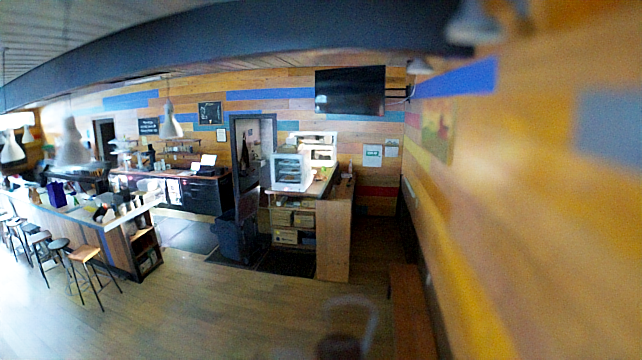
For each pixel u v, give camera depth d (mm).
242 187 6426
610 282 431
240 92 5116
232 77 5060
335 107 4187
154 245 3292
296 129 5145
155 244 3315
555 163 752
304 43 1621
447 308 1751
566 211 675
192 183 5121
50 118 6341
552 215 751
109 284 2758
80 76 1964
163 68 1826
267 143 7311
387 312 2747
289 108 5058
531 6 796
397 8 1476
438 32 1476
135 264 2872
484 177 1388
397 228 4871
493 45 1207
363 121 4914
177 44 1740
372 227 4936
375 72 3615
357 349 1520
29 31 1167
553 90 748
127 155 6008
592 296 485
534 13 787
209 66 4263
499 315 1004
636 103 383
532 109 899
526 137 954
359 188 5259
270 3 1577
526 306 812
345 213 3070
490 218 1273
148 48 1782
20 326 1527
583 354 443
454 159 1951
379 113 3718
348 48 1591
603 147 516
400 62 4204
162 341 2088
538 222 835
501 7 1048
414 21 1482
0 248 2699
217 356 2045
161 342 2072
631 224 395
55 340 1606
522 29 900
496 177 1236
